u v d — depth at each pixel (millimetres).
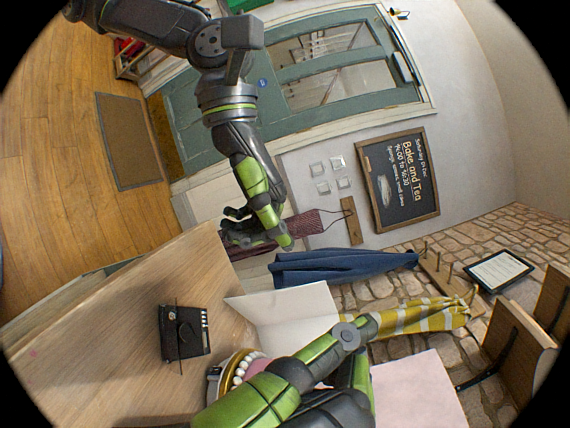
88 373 109
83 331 127
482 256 839
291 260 1158
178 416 178
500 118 933
